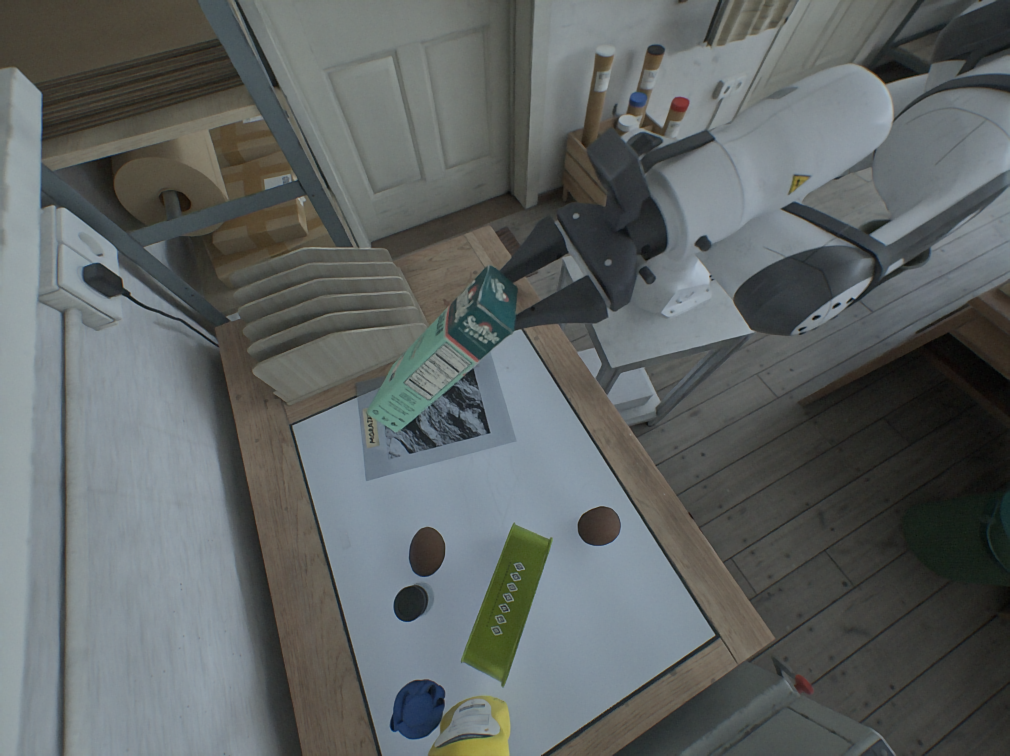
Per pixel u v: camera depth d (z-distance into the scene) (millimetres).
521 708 538
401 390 345
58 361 494
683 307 996
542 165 2068
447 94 1703
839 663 1291
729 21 1673
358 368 750
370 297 729
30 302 252
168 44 556
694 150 299
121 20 587
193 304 817
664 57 1880
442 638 575
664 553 620
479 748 406
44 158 543
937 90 370
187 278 919
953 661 1288
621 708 536
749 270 355
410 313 754
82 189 699
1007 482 1538
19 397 218
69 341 508
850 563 1417
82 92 544
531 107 1752
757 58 2161
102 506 462
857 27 2340
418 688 518
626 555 620
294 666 562
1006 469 1559
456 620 584
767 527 1474
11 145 299
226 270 863
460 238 931
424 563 596
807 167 289
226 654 537
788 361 1786
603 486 668
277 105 607
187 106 595
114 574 440
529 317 338
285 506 661
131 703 399
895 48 2544
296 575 614
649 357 944
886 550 1434
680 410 1688
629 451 695
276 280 705
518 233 2170
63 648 365
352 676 556
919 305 1913
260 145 1037
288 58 1364
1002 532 1162
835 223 329
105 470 487
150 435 584
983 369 1754
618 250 316
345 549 630
